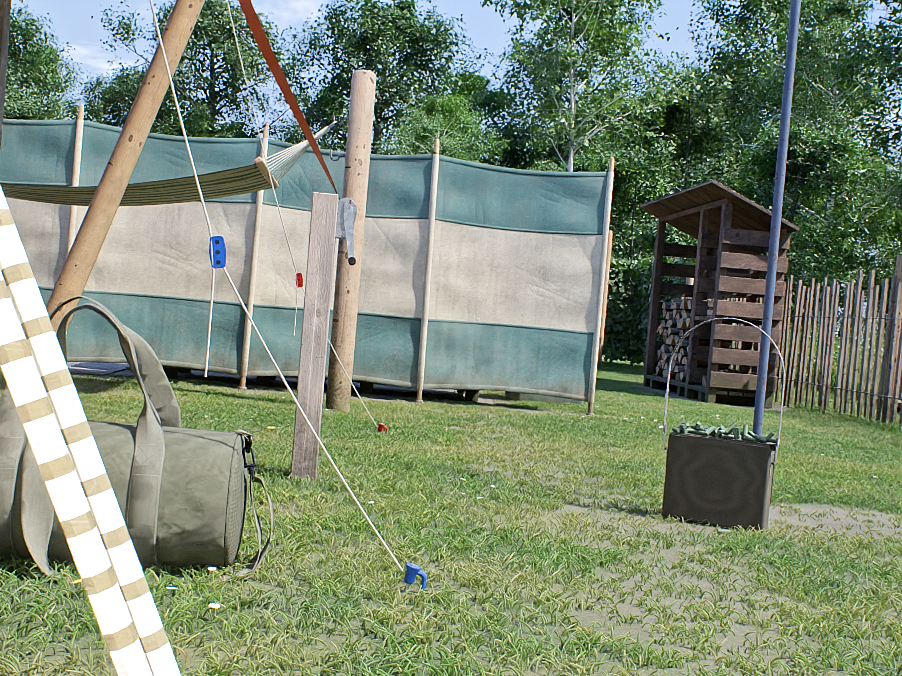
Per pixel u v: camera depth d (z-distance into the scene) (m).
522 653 1.441
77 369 5.577
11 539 1.652
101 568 0.197
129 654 0.198
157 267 5.263
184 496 1.679
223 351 5.270
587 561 1.977
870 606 1.854
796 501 3.035
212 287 1.689
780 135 2.695
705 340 7.737
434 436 3.870
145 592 0.218
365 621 1.497
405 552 1.943
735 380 7.133
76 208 5.168
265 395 4.909
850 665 1.500
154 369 1.837
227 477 1.704
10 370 0.193
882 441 5.188
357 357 5.351
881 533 2.621
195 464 1.698
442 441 3.747
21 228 5.190
